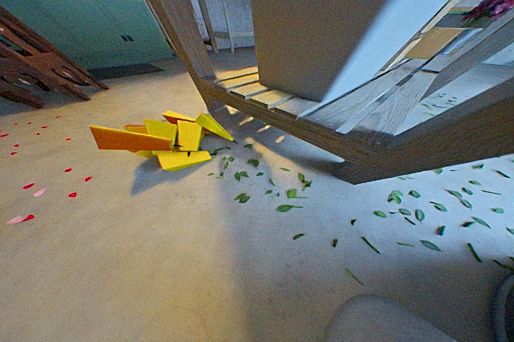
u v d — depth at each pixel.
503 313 0.183
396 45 0.312
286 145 0.449
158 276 0.215
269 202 0.306
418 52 0.752
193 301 0.197
